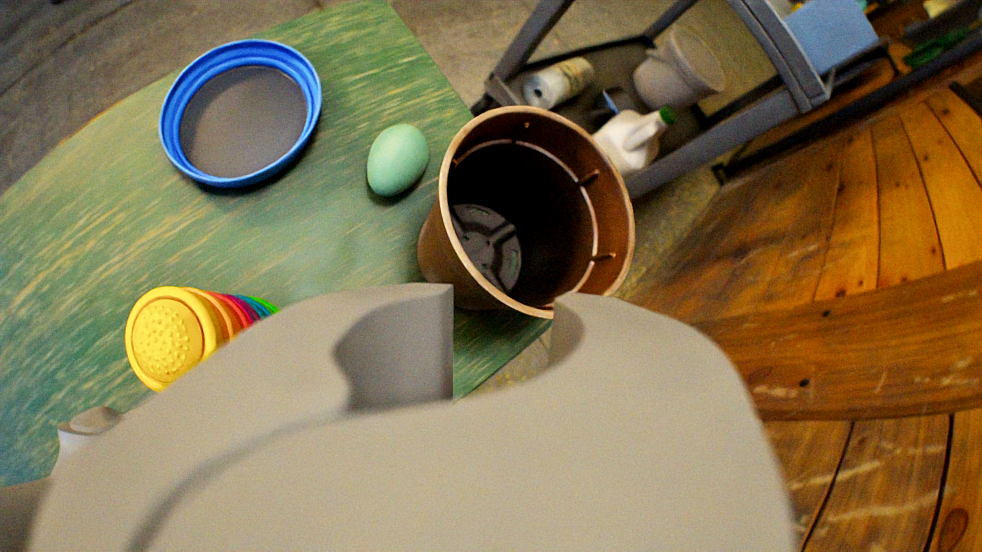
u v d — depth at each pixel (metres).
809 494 0.234
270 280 0.331
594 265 0.318
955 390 0.139
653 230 1.294
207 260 0.311
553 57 1.011
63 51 0.627
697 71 0.959
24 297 0.206
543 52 1.310
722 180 1.556
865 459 0.206
